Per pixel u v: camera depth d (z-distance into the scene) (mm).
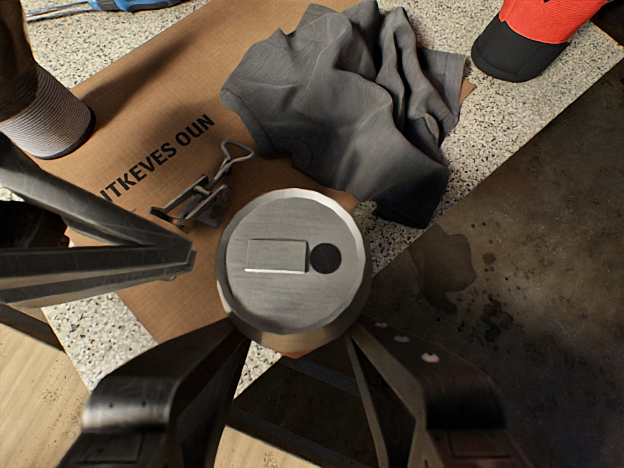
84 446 57
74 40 299
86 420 60
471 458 56
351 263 96
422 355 79
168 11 317
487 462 55
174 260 110
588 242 1076
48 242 131
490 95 312
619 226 1102
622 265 1059
